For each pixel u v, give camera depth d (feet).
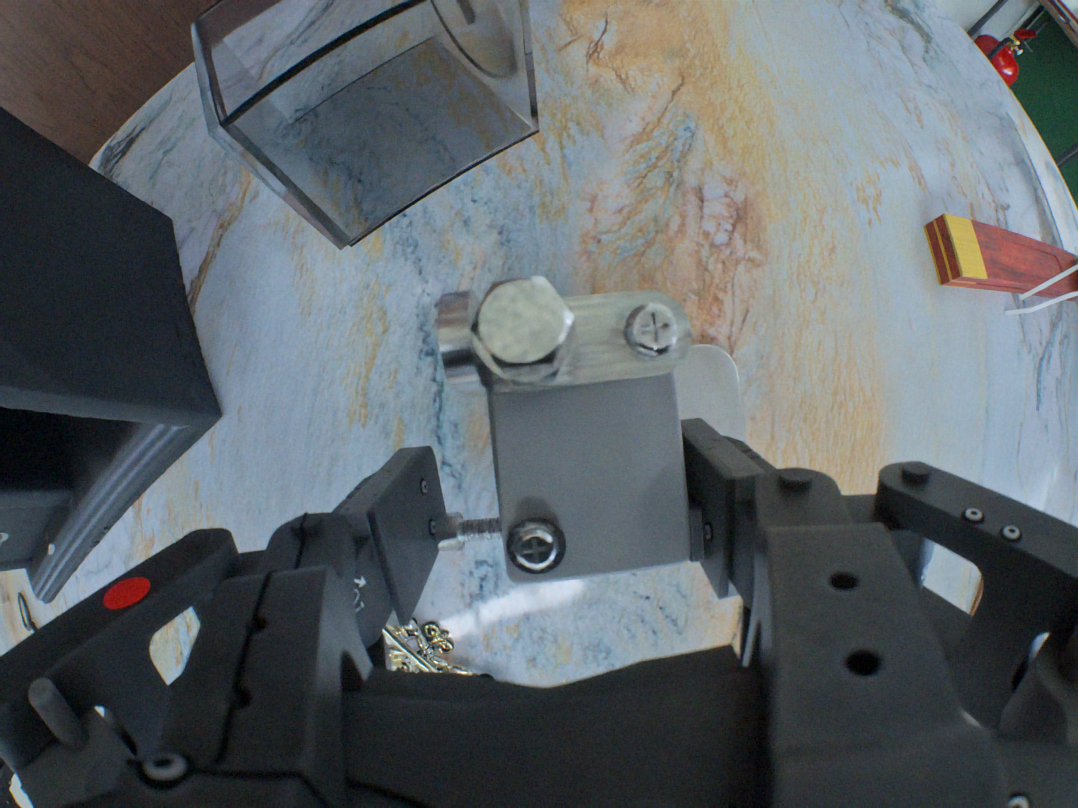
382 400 0.450
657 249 0.452
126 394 0.299
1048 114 1.456
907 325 0.434
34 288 0.195
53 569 0.395
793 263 0.446
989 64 0.473
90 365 0.259
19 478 0.287
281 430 0.452
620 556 0.249
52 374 0.206
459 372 0.183
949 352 0.428
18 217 0.170
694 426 0.294
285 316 0.463
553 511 0.252
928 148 0.454
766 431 0.432
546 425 0.256
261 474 0.449
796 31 0.478
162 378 0.364
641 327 0.215
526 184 0.464
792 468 0.187
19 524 0.311
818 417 0.431
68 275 0.248
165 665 0.432
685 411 0.427
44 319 0.206
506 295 0.164
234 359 0.462
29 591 0.452
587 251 0.455
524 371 0.175
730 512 0.211
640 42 0.480
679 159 0.461
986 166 0.448
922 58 0.472
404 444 0.445
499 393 0.226
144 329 0.359
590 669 0.418
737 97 0.467
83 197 0.281
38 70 0.324
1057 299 0.378
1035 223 0.436
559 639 0.423
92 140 0.744
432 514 0.309
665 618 0.420
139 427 0.394
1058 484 0.395
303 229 0.472
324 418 0.451
